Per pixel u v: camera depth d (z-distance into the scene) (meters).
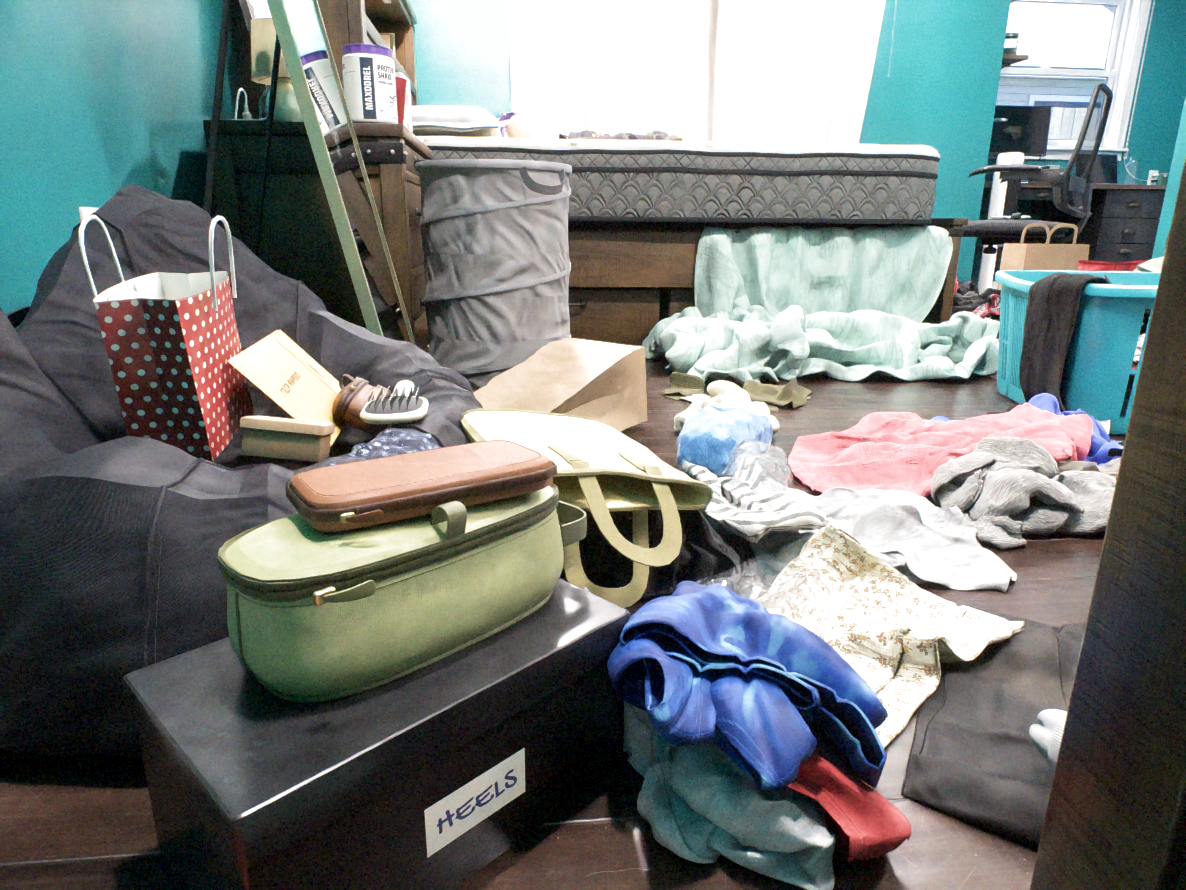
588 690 0.623
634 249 2.695
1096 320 1.703
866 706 0.682
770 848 0.564
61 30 1.217
